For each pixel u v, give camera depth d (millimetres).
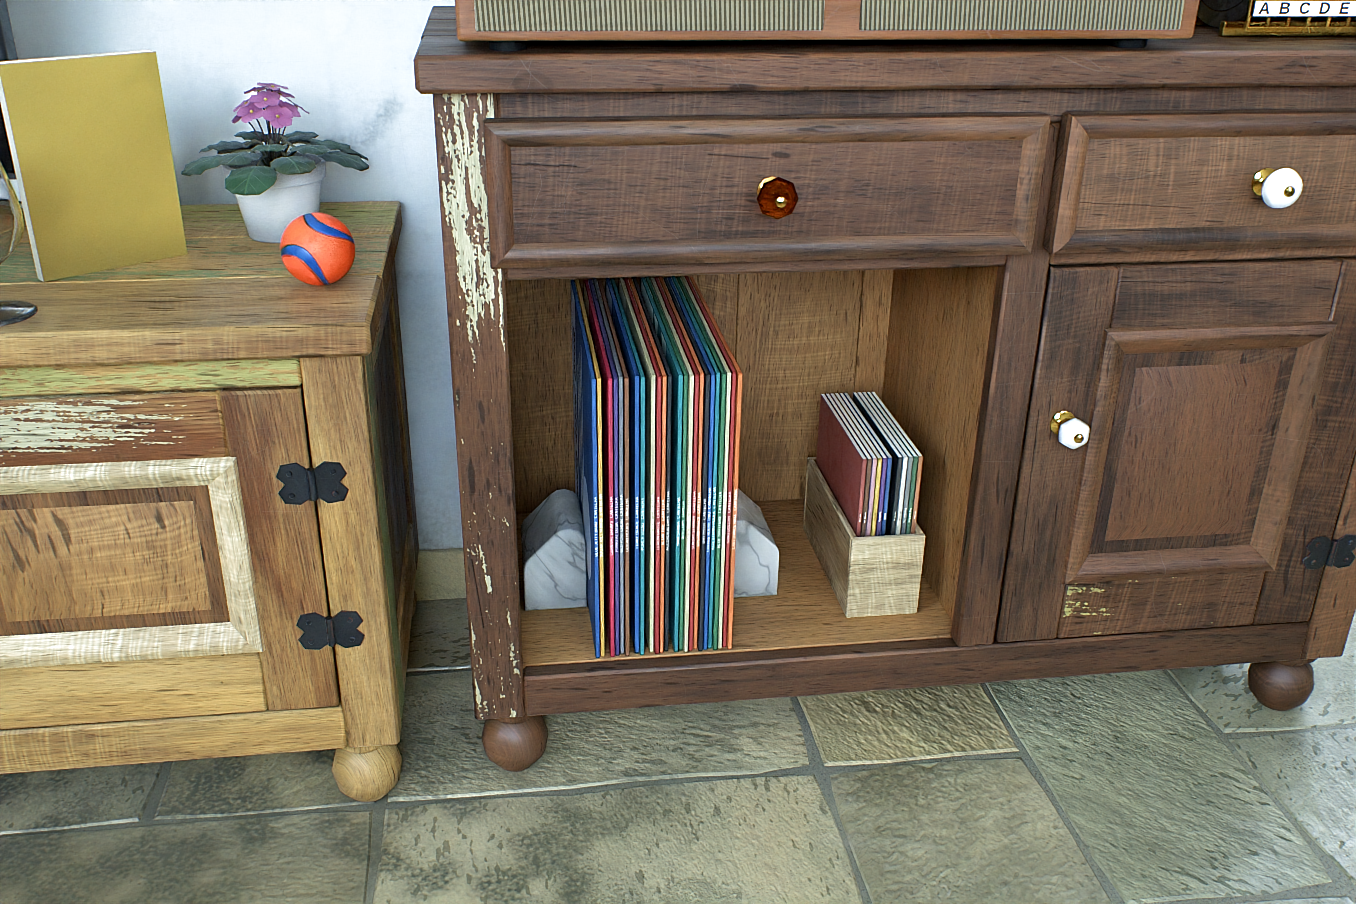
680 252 1070
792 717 1433
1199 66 1065
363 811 1281
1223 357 1226
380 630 1184
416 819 1270
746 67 1014
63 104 1086
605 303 1370
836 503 1409
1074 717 1439
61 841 1235
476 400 1130
